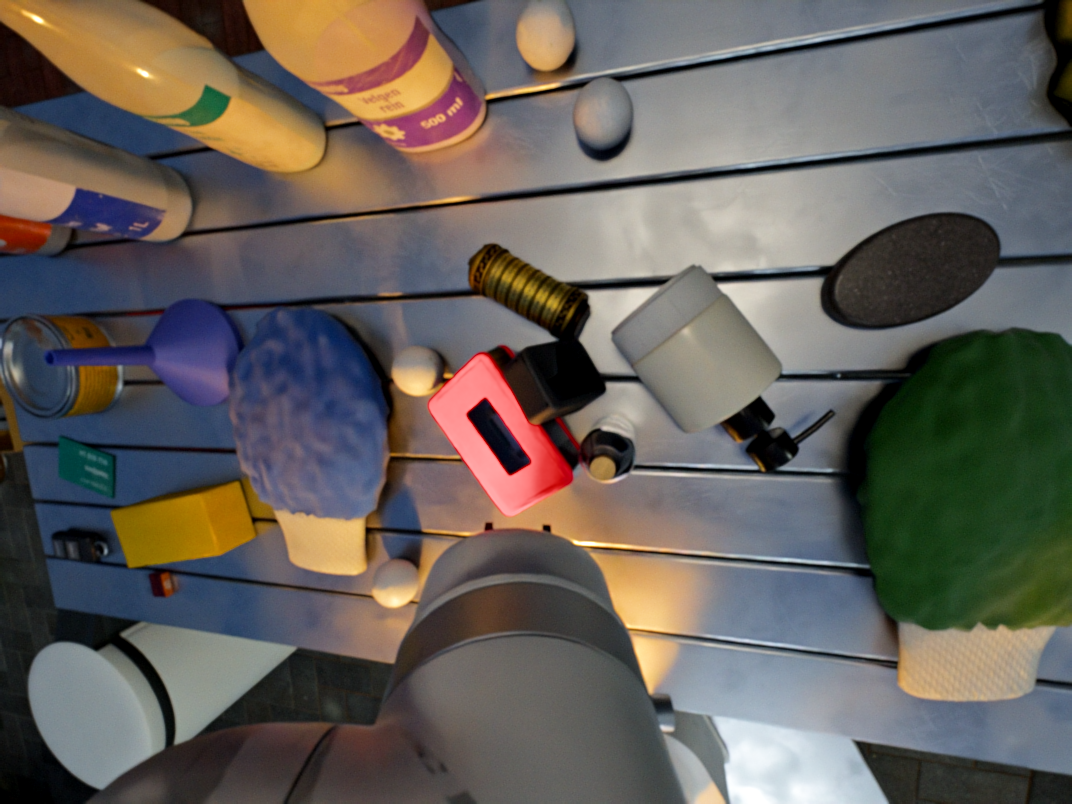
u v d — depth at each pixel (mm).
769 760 468
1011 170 285
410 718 96
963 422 270
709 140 324
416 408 415
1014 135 284
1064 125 276
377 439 393
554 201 357
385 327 410
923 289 290
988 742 339
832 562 347
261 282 435
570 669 103
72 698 803
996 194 289
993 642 303
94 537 538
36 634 1797
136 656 811
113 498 531
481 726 88
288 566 481
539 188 358
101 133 455
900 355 315
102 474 525
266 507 476
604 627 124
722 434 352
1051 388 269
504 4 344
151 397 492
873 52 293
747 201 324
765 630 367
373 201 394
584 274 359
